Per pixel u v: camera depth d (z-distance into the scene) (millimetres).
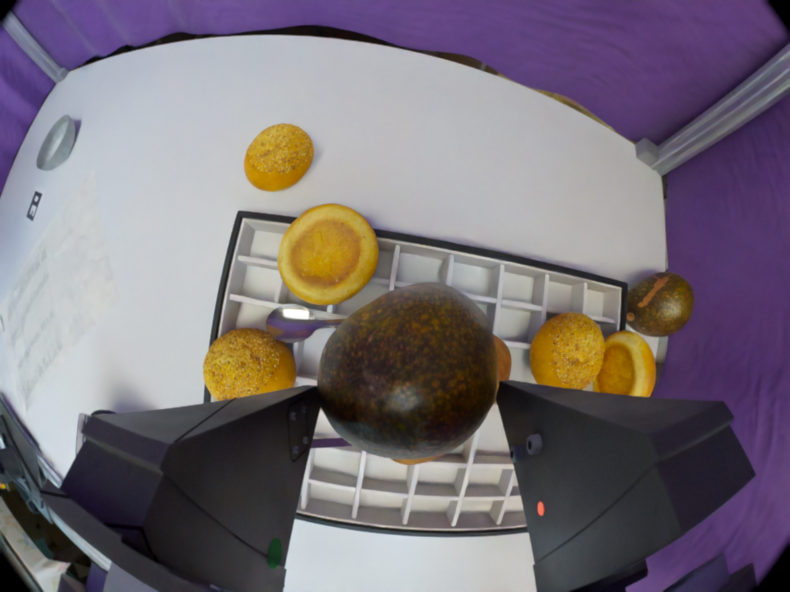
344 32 673
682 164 298
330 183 302
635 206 323
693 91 194
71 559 431
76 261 274
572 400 68
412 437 95
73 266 272
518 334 281
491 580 250
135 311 273
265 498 65
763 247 149
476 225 304
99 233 281
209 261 286
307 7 302
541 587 52
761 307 150
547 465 69
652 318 250
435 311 111
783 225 116
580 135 331
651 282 259
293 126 280
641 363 197
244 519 53
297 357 252
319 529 255
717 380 194
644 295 259
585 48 244
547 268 257
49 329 257
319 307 275
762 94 94
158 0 243
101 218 284
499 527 228
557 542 53
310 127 311
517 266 263
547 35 243
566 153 325
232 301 257
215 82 316
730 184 195
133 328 271
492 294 275
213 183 297
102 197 288
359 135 312
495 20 263
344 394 102
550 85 325
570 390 82
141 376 264
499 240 303
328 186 302
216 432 51
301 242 221
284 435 85
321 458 257
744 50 82
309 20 328
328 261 225
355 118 314
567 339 227
